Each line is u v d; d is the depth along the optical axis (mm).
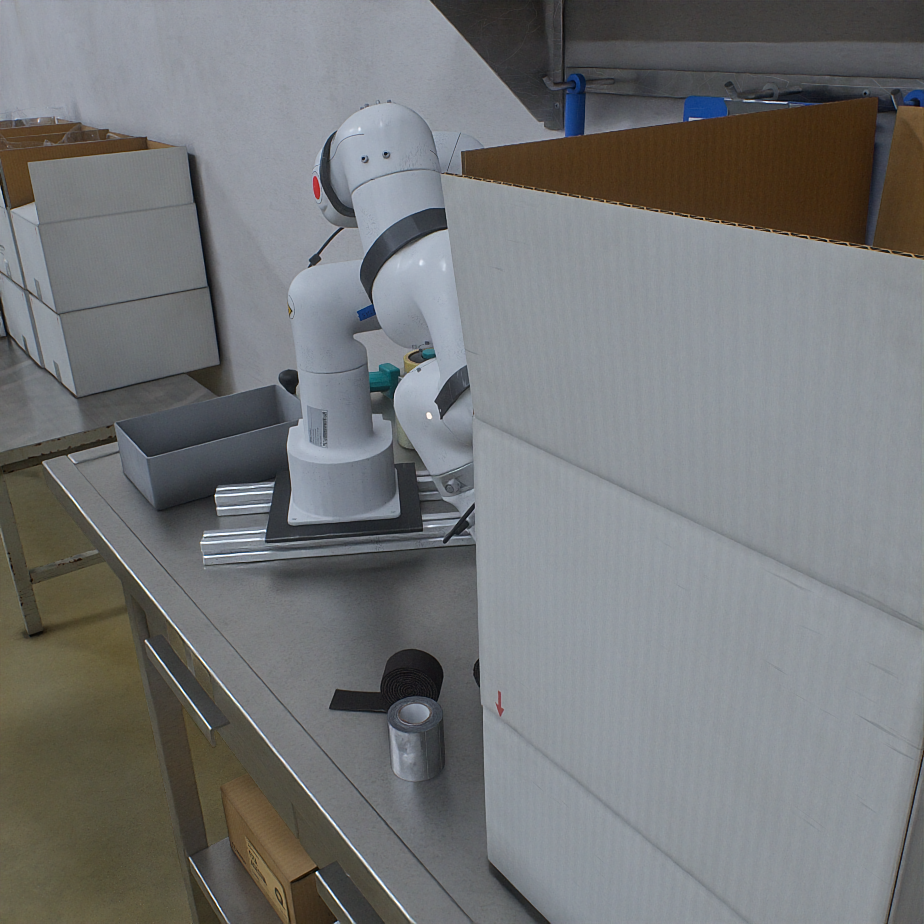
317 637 976
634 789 534
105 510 1236
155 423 1349
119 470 1354
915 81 919
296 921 1281
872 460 347
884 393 332
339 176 847
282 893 1286
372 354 1966
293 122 1974
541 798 617
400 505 1152
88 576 2639
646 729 511
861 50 963
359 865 717
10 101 3865
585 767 567
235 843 1428
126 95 2742
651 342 415
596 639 524
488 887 691
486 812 686
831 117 683
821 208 705
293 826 970
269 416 1445
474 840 731
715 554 434
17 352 2830
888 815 396
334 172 852
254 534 1119
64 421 2326
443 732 792
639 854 547
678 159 604
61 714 2115
